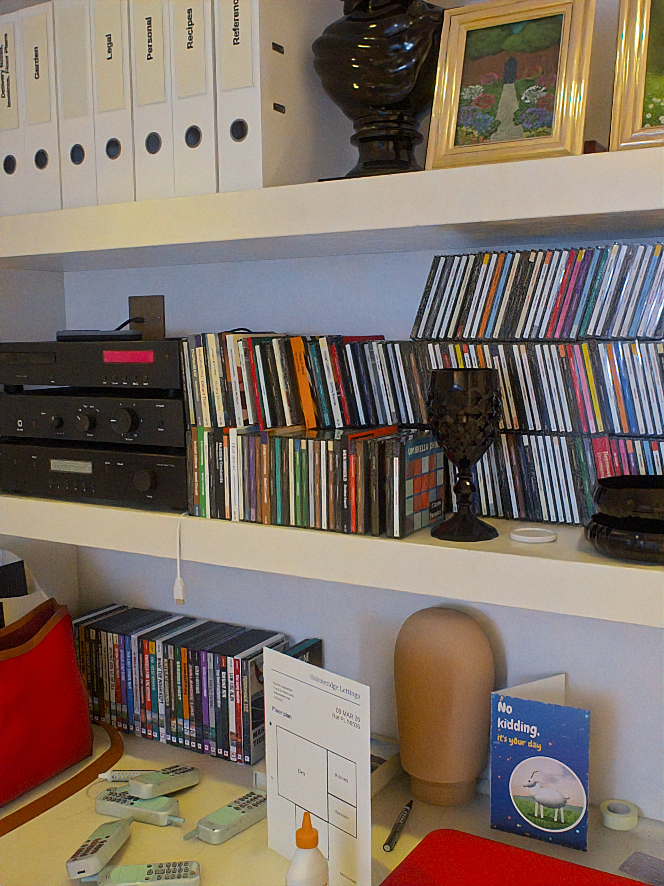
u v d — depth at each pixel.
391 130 1.256
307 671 1.232
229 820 1.364
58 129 1.445
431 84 1.245
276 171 1.293
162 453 1.405
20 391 1.578
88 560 1.933
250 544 1.298
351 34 1.263
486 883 1.185
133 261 1.617
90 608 1.945
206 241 1.280
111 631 1.711
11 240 1.469
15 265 1.668
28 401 1.508
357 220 1.159
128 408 1.392
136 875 1.228
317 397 1.344
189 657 1.621
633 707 1.392
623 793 1.414
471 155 1.145
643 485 1.171
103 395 1.484
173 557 1.371
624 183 0.995
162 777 1.459
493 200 1.069
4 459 1.550
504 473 1.298
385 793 1.484
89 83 1.402
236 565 1.314
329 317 1.581
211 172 1.303
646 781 1.394
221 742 1.607
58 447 1.493
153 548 1.389
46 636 1.538
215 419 1.327
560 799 1.319
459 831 1.311
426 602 1.548
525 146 1.113
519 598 1.106
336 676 1.189
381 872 1.268
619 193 0.998
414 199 1.118
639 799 1.403
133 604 1.882
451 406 1.156
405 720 1.463
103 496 1.445
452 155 1.159
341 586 1.628
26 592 1.675
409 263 1.496
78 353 1.440
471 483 1.204
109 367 1.411
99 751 1.646
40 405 1.496
